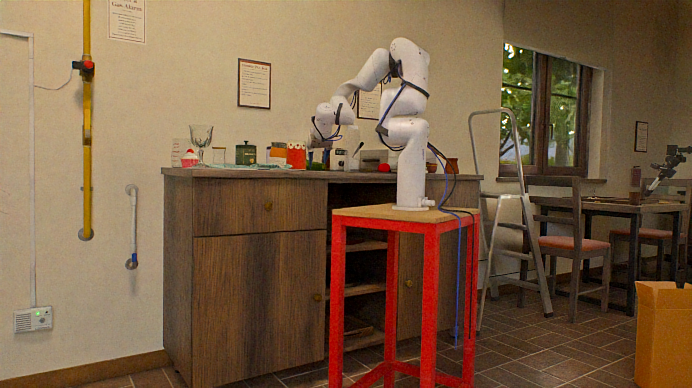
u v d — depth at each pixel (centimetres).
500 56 322.7
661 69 463.6
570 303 278.6
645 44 441.8
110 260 190.2
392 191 215.1
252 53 220.2
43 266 177.2
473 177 236.2
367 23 257.1
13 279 172.1
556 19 354.7
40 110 174.1
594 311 302.4
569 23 364.8
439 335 251.2
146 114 195.1
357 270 239.6
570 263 387.1
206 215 161.3
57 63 176.4
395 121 153.1
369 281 223.0
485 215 306.1
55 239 179.0
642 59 440.0
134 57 191.4
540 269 282.6
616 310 305.8
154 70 196.0
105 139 186.9
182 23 201.5
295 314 183.4
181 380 191.3
